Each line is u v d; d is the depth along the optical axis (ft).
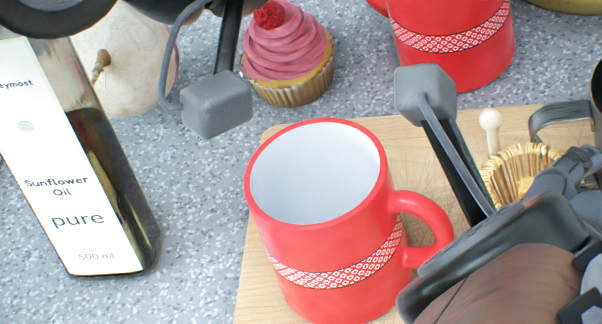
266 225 2.397
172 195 2.996
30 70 2.396
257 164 2.494
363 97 3.065
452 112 1.686
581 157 2.092
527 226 1.394
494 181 2.494
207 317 2.756
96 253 2.795
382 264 2.483
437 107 1.643
